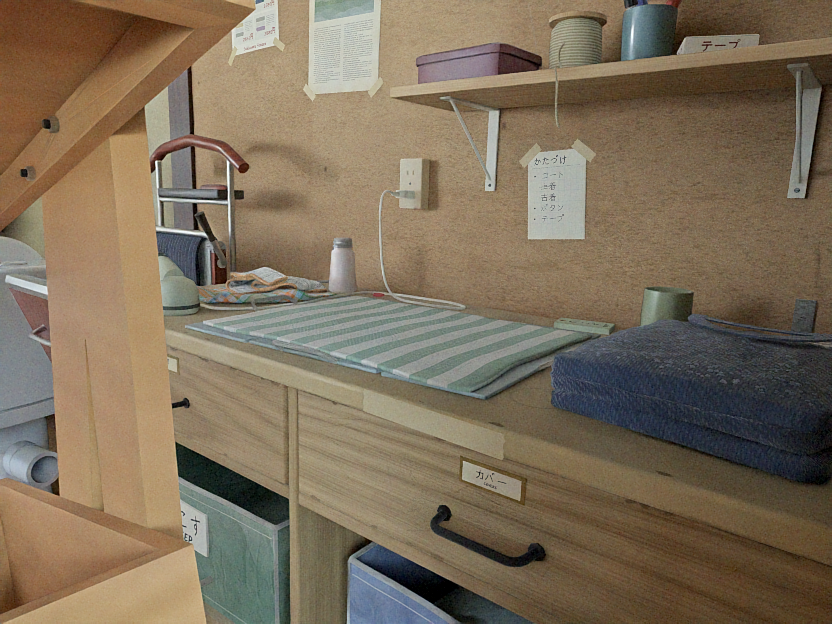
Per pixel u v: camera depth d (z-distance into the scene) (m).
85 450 0.407
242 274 1.238
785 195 0.815
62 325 0.409
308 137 1.376
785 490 0.424
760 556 0.414
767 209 0.831
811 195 0.797
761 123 0.822
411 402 0.582
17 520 0.520
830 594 0.391
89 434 0.398
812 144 0.785
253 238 1.553
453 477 0.575
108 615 0.274
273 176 1.471
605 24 0.886
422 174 1.161
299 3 1.337
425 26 1.139
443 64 0.941
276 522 1.175
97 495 0.412
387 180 1.247
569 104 0.985
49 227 0.402
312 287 1.179
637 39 0.811
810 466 0.429
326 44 1.301
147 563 0.289
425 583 0.886
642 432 0.513
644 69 0.732
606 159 0.960
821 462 0.432
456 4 1.091
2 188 0.425
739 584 0.425
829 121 0.775
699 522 0.437
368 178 1.279
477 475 0.555
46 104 0.321
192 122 1.647
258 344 0.770
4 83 0.290
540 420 0.543
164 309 0.929
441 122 1.145
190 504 0.924
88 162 0.341
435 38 1.129
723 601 0.434
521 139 1.047
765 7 0.801
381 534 0.654
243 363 0.741
